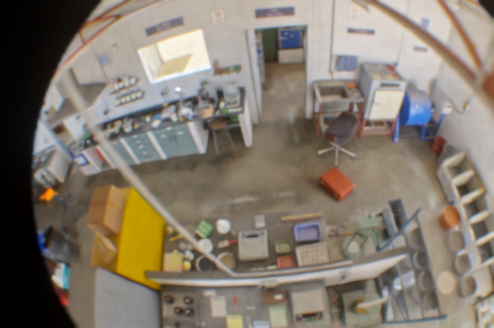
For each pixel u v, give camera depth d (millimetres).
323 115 4425
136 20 2342
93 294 1093
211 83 3731
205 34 2930
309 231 2493
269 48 5805
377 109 3742
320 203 3647
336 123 3885
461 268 1487
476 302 2431
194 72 3473
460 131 3499
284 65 6061
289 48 5707
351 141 4350
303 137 4435
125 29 2385
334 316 2567
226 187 3867
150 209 2301
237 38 3101
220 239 2465
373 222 2097
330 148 4075
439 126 4184
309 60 3598
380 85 3398
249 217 2609
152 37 2704
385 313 2535
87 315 981
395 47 3371
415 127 4507
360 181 3845
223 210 3628
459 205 3160
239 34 3047
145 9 2195
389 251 1980
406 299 1987
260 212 3594
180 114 3651
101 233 1626
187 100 3897
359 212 3530
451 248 1571
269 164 4102
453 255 1578
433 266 1554
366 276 2660
